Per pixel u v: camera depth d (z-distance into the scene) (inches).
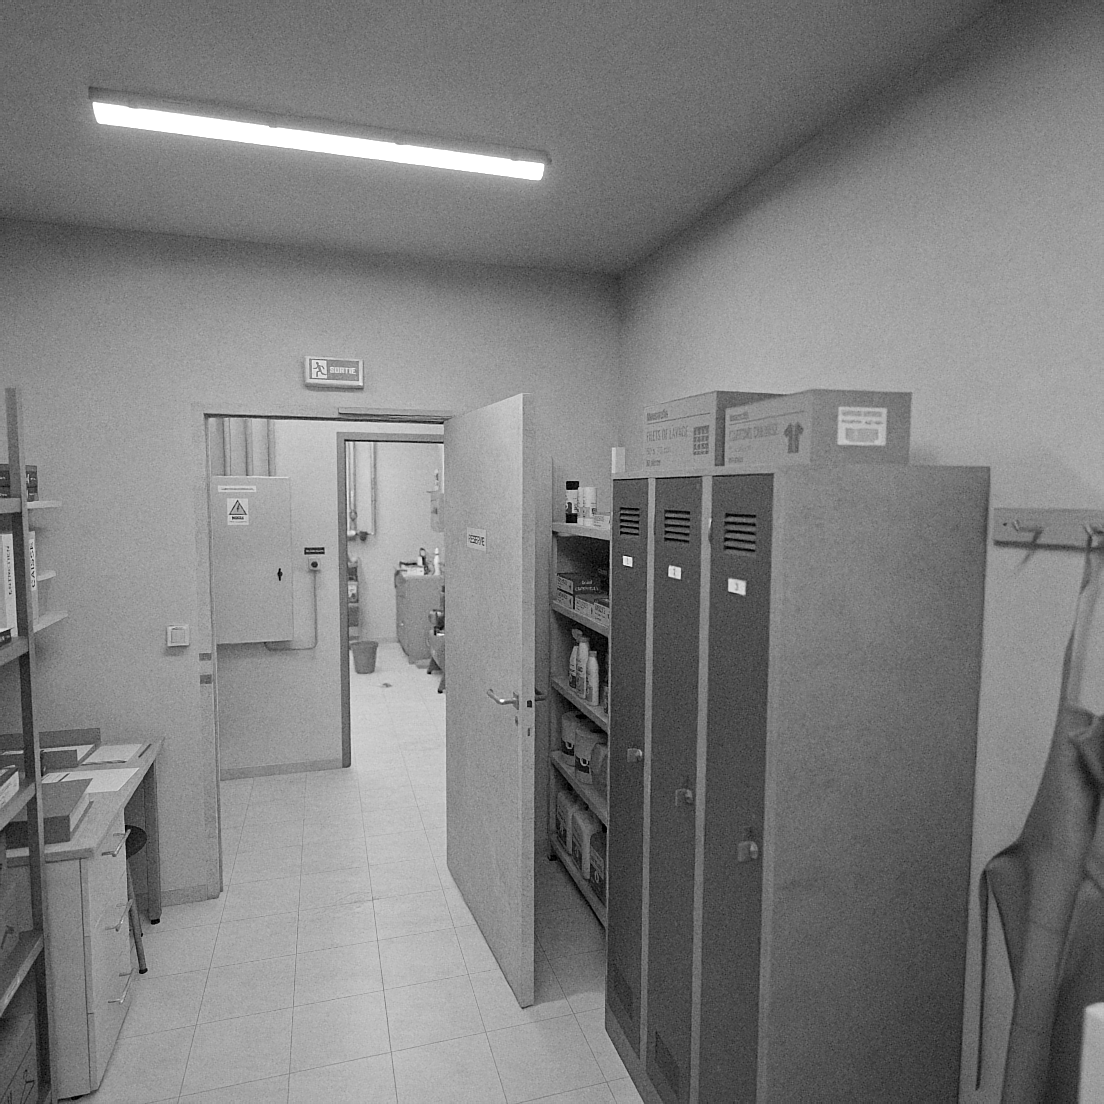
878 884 61.39
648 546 79.47
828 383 81.44
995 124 60.84
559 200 101.36
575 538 138.54
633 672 83.98
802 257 85.40
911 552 59.79
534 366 133.79
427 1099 83.88
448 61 68.66
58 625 115.09
